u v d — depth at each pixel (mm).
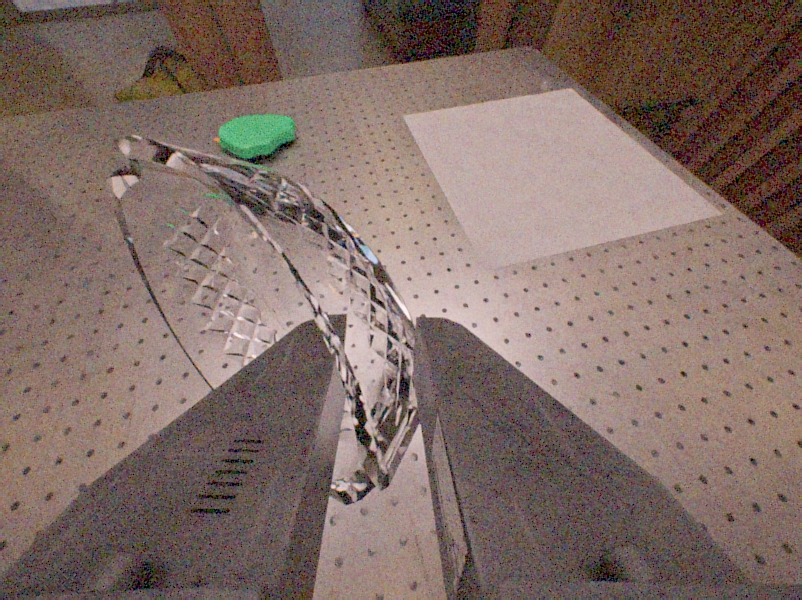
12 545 214
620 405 257
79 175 434
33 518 222
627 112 1040
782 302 307
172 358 286
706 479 229
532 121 489
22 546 214
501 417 56
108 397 267
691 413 253
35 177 433
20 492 231
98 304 319
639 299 311
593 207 383
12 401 267
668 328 294
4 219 389
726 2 833
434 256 345
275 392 62
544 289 319
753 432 244
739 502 220
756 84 590
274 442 50
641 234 358
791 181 566
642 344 285
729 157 653
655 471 231
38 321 309
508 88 548
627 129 473
